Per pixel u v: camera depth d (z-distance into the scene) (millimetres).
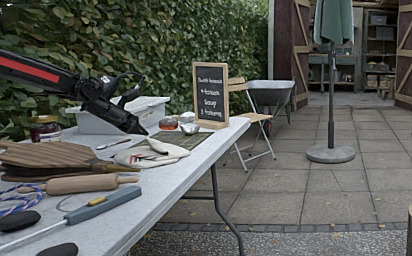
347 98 7160
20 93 1202
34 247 549
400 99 6197
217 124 1429
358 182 2826
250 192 2476
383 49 8381
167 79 2462
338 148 3442
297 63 5421
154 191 796
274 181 2720
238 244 1635
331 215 2232
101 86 853
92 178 753
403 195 2615
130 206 709
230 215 2104
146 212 692
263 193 2480
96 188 754
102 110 875
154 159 972
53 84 738
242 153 3343
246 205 2264
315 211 2271
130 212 684
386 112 5885
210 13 3352
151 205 725
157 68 2247
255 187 2572
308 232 2006
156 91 2228
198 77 1458
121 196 710
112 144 1106
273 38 5894
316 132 4356
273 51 5933
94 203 655
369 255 1806
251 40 5032
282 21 5873
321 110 5790
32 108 1272
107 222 636
